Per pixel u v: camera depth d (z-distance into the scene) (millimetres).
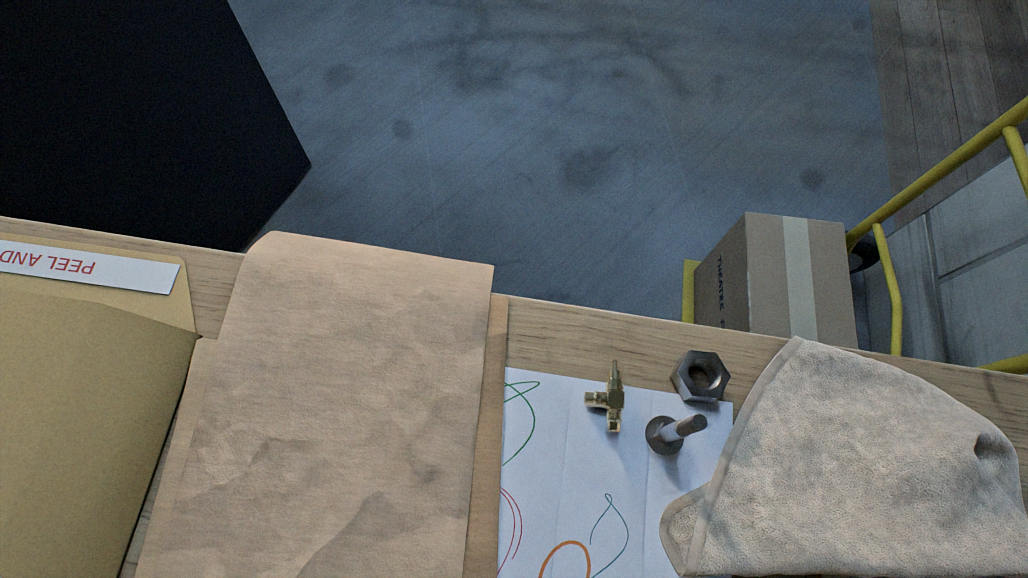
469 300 371
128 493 315
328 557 313
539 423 347
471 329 363
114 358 316
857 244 1211
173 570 308
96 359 309
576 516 329
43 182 831
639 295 1355
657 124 1541
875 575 295
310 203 1411
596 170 1479
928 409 348
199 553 311
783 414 351
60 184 856
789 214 1453
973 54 1680
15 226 382
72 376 300
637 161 1494
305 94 1532
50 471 288
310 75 1556
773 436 345
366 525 319
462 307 369
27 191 816
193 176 1092
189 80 976
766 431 348
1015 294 961
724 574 314
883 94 1611
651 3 1704
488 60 1599
